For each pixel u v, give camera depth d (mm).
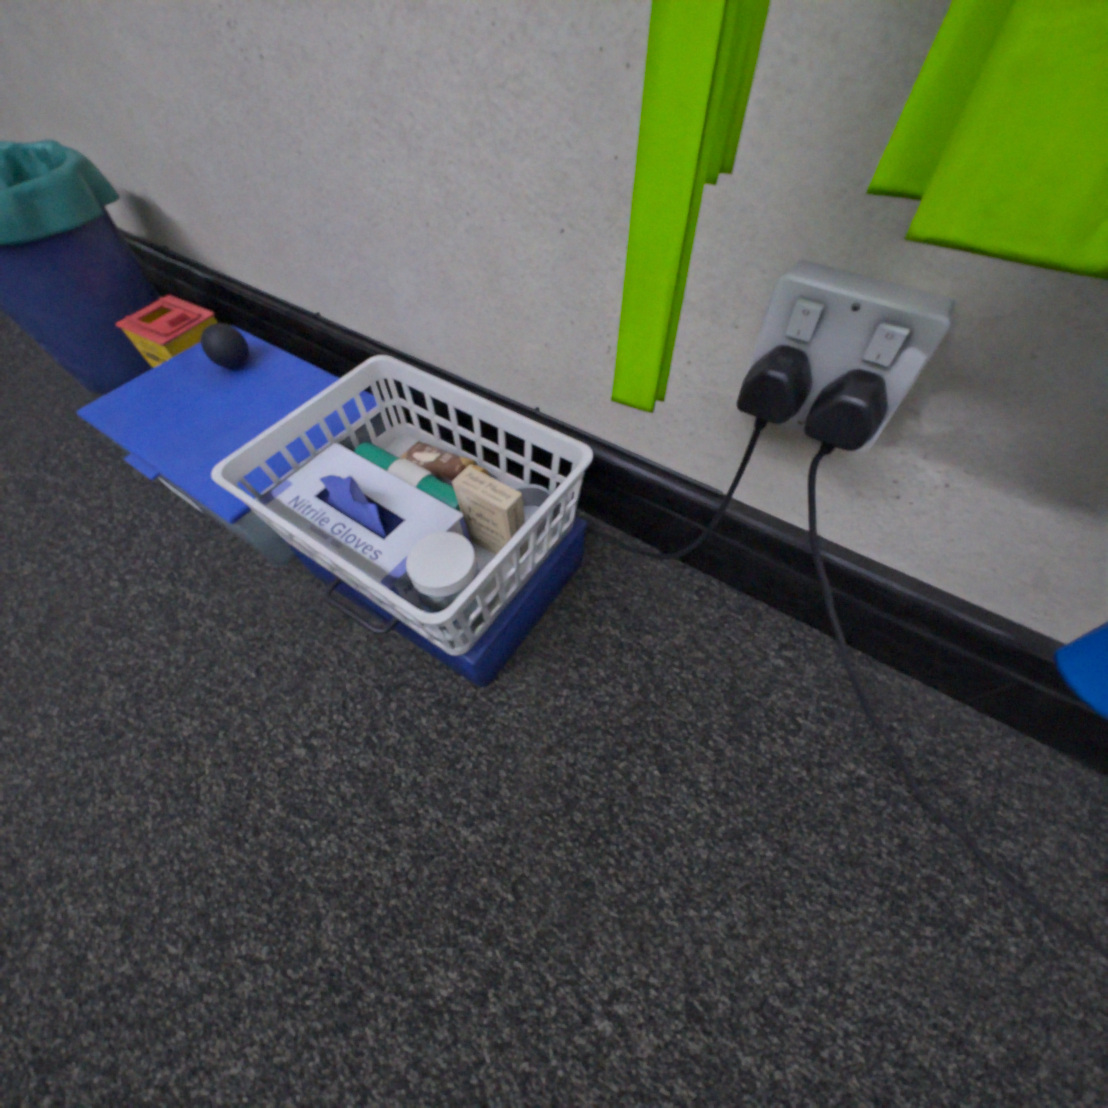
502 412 589
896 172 238
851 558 547
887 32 286
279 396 745
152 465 671
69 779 573
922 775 548
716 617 663
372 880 509
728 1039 435
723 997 451
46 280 792
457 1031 443
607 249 474
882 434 447
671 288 291
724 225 403
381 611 618
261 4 504
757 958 465
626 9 344
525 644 650
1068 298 319
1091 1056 422
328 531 563
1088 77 166
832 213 358
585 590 693
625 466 640
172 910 500
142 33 628
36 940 490
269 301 887
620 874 505
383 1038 442
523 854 518
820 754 564
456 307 648
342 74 506
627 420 614
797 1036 435
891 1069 422
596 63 376
